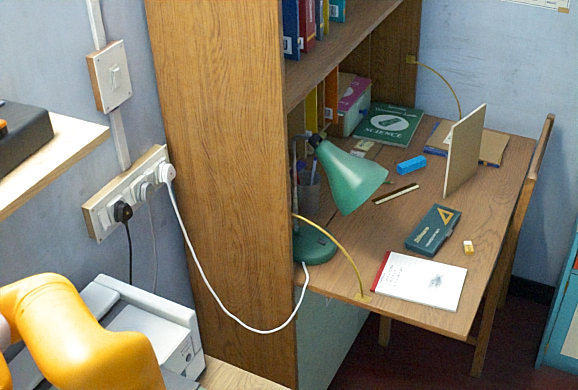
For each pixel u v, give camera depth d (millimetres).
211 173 1497
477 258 1630
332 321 1983
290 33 1452
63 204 1267
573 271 1940
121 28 1290
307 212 1796
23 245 1191
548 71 1982
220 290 1731
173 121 1463
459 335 1433
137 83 1383
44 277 752
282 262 1549
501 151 1987
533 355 2280
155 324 1272
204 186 1533
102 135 982
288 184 1415
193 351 1309
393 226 1747
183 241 1690
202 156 1480
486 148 2004
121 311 1303
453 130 1701
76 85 1217
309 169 1980
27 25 1068
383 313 1511
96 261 1406
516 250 2415
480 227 1727
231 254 1625
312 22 1499
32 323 703
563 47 1916
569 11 1847
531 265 2418
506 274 2362
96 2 1190
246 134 1379
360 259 1647
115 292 1316
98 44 1227
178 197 1601
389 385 2215
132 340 712
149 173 1440
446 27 2071
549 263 2373
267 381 1353
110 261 1452
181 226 1562
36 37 1094
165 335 1248
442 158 2001
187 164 1519
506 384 2186
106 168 1361
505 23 1967
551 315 2071
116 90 1289
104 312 1283
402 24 2086
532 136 2132
